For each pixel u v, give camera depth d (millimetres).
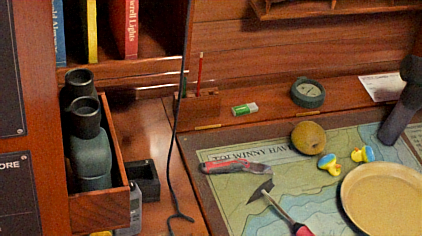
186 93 1542
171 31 1339
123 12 1204
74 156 903
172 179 1415
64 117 983
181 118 1551
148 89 1594
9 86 715
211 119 1571
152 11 1434
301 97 1611
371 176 1457
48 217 881
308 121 1478
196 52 1558
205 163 1431
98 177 926
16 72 705
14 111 740
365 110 1645
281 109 1620
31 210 858
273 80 1690
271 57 1635
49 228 896
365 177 1453
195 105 1535
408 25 1691
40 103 747
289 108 1625
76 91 943
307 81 1667
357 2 1494
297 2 1467
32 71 714
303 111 1621
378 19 1647
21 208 850
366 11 1485
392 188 1433
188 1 1081
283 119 1593
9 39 674
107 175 940
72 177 1039
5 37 671
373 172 1461
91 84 949
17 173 806
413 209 1389
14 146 779
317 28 1612
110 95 1573
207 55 1574
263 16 1414
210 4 1477
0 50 680
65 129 1034
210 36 1538
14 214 854
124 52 1252
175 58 1257
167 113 1575
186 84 1617
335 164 1445
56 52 1201
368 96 1689
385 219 1362
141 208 1252
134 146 1481
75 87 938
